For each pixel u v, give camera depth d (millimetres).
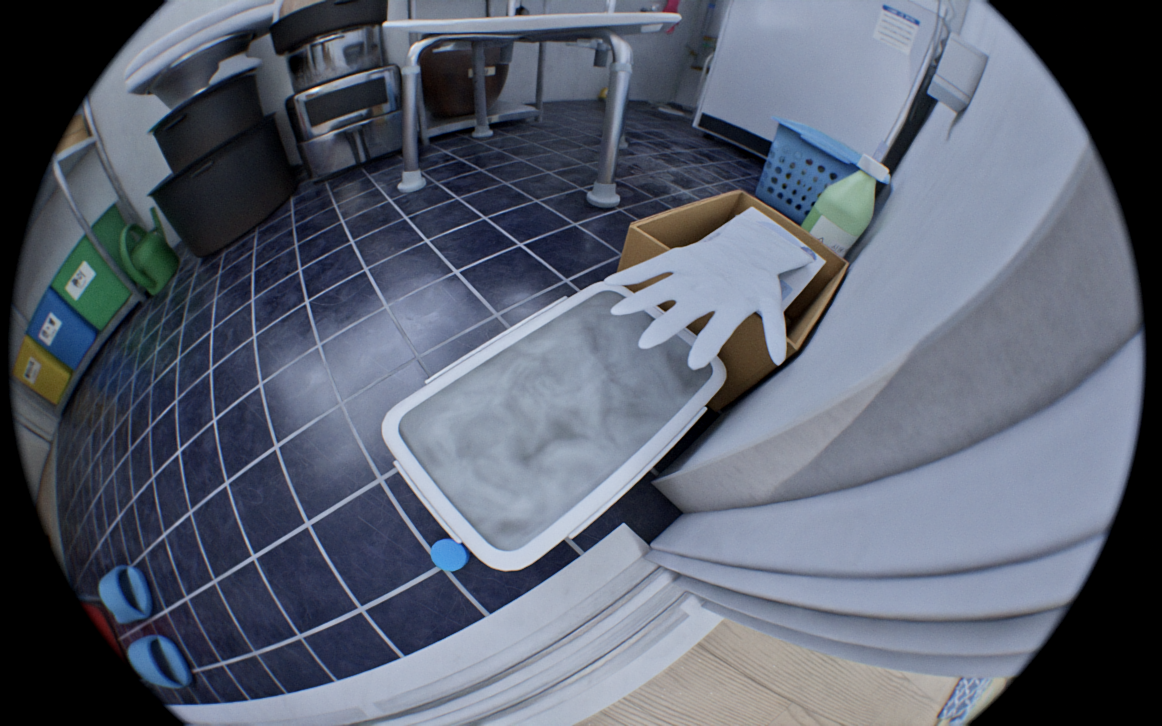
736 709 119
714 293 199
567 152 653
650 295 187
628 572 213
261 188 406
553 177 560
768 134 717
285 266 378
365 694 103
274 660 90
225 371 265
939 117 159
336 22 216
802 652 153
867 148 503
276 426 244
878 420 72
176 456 181
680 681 150
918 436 60
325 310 335
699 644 174
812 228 307
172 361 249
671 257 221
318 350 302
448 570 194
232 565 142
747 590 90
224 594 115
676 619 188
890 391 65
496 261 402
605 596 200
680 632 180
